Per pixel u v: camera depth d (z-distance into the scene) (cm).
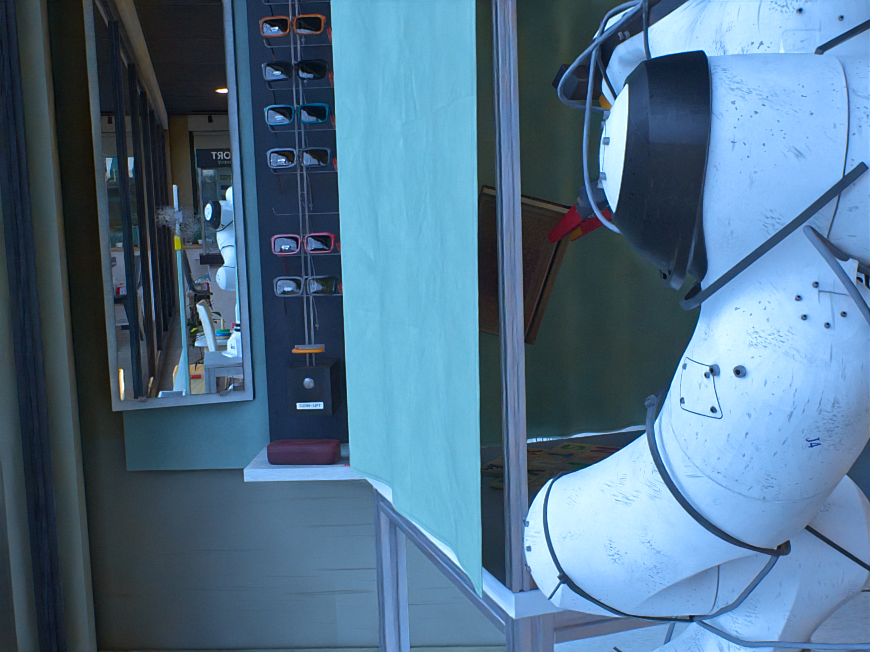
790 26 54.2
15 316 200.5
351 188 150.0
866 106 47.7
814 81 48.3
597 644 205.7
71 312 253.4
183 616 261.7
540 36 167.2
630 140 49.6
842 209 48.2
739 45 55.9
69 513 213.1
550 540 70.8
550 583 71.5
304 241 224.9
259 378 248.7
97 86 230.9
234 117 240.0
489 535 124.0
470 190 100.4
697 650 74.9
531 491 141.5
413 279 125.9
